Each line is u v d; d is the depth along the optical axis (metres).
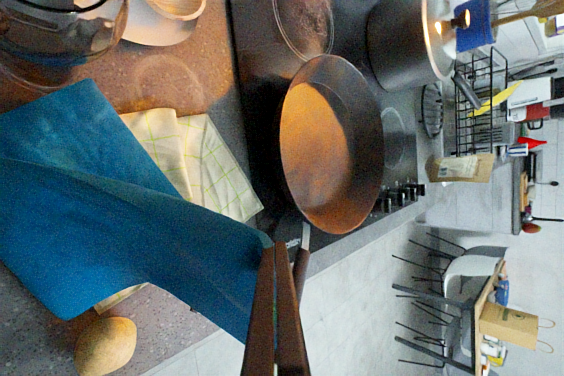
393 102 0.642
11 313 0.216
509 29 1.035
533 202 2.653
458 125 1.041
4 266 0.213
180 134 0.292
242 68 0.351
